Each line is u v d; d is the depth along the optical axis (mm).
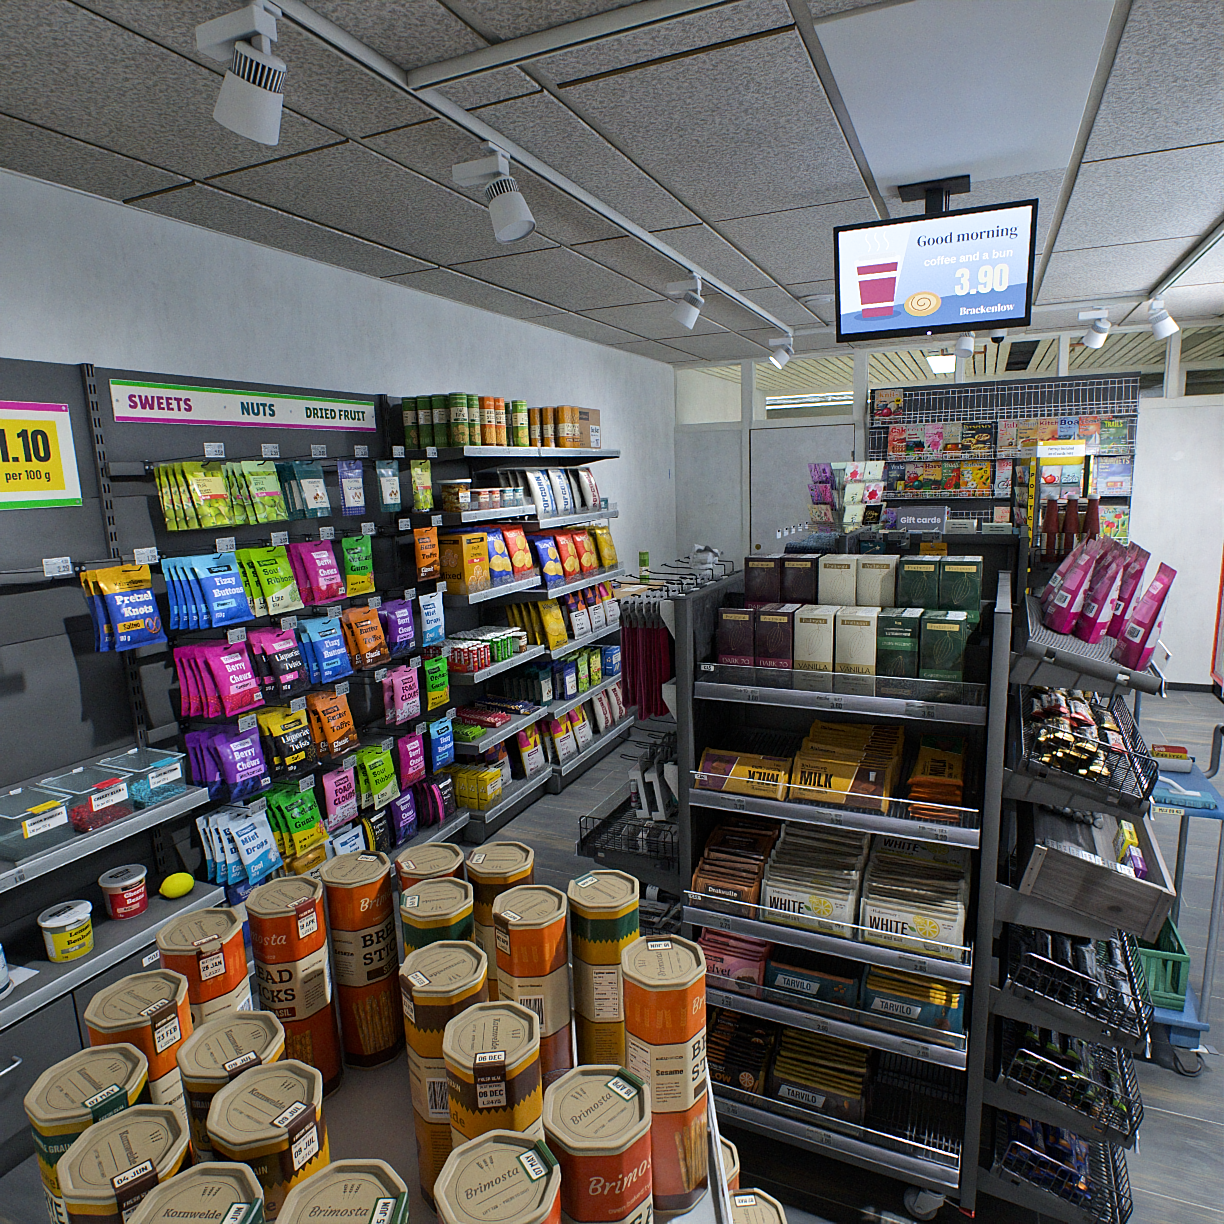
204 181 2420
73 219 2419
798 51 1756
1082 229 3220
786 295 4317
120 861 2601
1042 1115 1703
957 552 3374
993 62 1820
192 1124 610
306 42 1648
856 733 1917
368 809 3415
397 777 3857
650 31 1662
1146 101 2056
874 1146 1790
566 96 1963
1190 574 5794
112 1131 550
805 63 1810
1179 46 1778
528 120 2065
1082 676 1523
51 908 2261
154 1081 673
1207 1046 2255
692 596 1873
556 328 5068
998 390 6047
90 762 2498
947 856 1789
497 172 2126
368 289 3594
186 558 2499
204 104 1905
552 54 1668
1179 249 3576
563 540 4503
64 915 2223
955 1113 2168
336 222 2828
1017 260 2518
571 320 4819
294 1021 848
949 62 1815
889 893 1741
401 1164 794
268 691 2767
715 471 7110
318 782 3388
